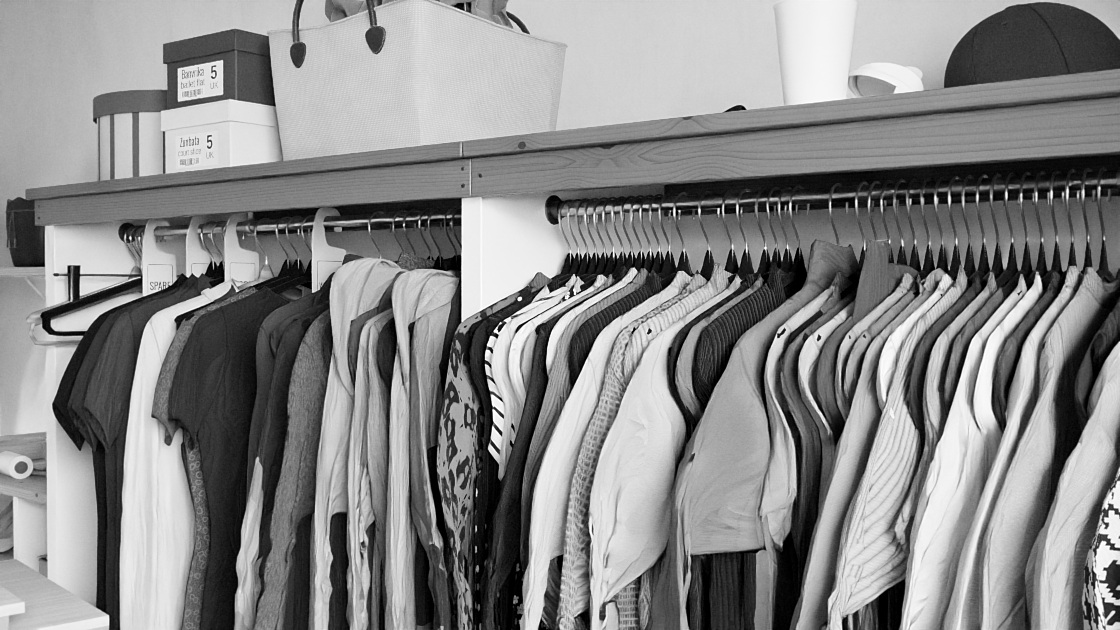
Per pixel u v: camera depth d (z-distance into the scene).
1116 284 1.144
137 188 1.872
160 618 1.760
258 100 1.820
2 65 3.188
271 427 1.580
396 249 2.200
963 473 0.996
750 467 1.130
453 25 1.592
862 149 1.101
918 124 1.066
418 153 1.457
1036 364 0.968
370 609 1.520
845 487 1.062
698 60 1.769
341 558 1.535
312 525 1.572
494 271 1.463
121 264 2.223
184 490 1.805
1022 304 1.050
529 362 1.295
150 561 1.749
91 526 2.180
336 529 1.541
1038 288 1.090
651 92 1.825
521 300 1.416
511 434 1.350
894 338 1.035
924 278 1.218
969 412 0.990
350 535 1.428
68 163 2.970
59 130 2.996
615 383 1.218
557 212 1.543
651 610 1.177
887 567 1.042
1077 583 0.939
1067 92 0.967
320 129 1.690
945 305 1.094
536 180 1.358
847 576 1.056
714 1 1.750
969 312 1.063
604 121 1.884
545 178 1.349
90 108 2.897
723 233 1.746
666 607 1.147
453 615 1.513
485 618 1.269
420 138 1.574
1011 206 1.477
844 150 1.112
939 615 0.999
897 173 1.551
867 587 1.050
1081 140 0.977
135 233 2.173
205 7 2.580
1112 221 1.402
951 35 1.523
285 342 1.560
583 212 1.520
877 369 1.045
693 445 1.118
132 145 2.005
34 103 3.077
